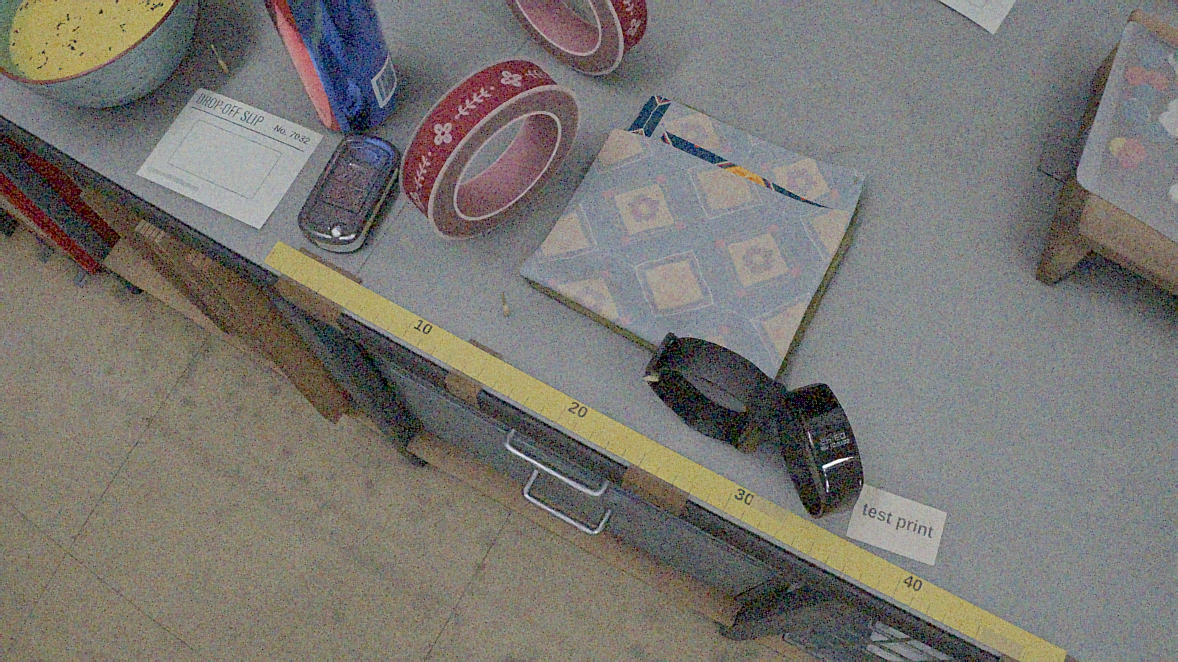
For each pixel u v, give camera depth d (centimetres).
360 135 50.7
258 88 54.2
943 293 48.5
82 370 138.0
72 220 119.9
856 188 48.6
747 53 54.9
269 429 134.3
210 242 50.1
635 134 51.8
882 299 48.4
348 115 50.1
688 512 44.3
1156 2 57.6
